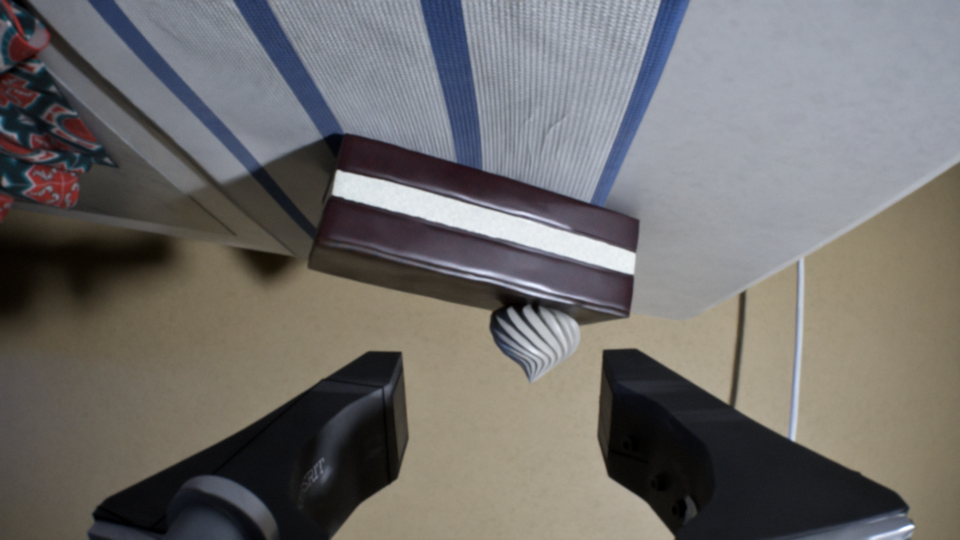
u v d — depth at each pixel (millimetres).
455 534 466
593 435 485
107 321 506
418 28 137
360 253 196
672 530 112
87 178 308
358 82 168
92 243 525
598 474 477
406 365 498
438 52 147
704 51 128
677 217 233
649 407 120
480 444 483
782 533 73
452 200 209
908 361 494
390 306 510
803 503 79
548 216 221
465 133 191
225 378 495
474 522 468
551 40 134
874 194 170
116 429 482
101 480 470
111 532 74
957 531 447
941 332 500
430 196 206
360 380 132
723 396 491
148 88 180
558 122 173
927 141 130
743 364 497
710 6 111
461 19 131
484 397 492
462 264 207
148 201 339
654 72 139
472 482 476
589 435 485
